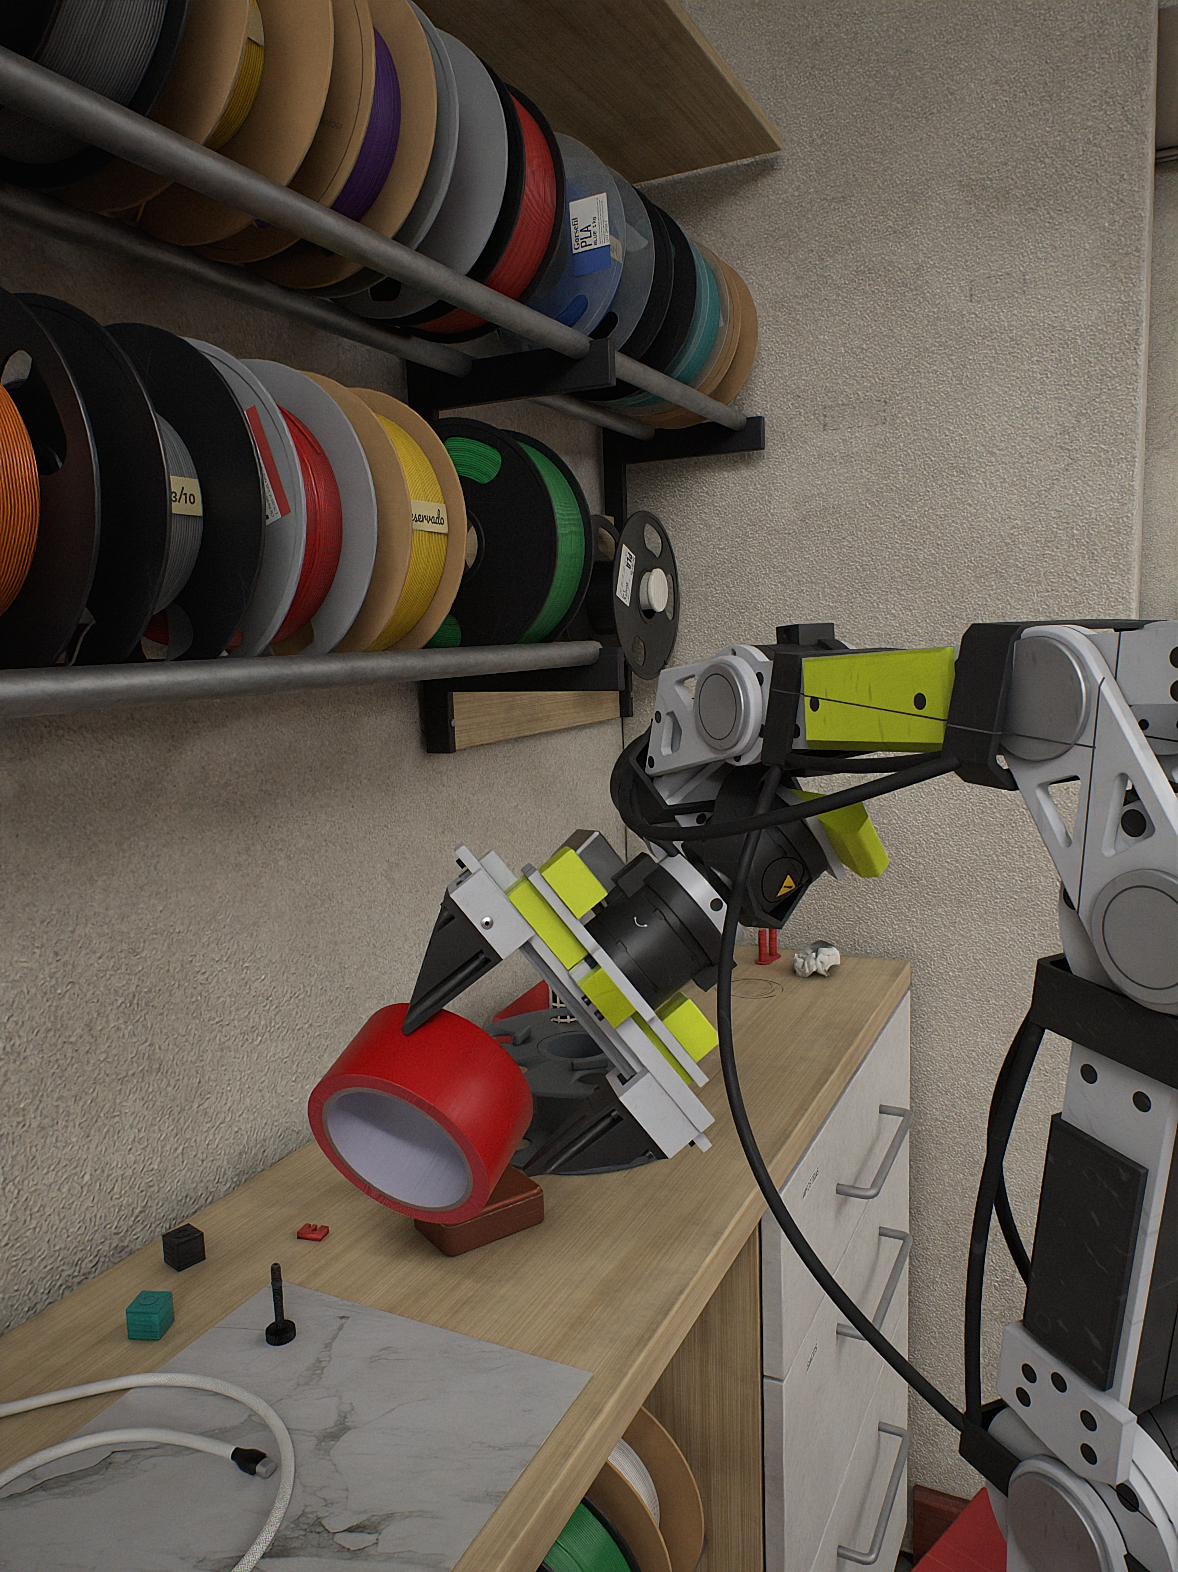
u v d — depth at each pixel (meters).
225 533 0.588
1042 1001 0.380
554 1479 0.549
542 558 0.871
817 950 1.353
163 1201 0.827
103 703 0.529
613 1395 0.608
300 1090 0.960
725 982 0.483
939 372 1.284
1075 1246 0.379
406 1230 0.784
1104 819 0.351
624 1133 0.565
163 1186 0.826
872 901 1.405
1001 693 0.373
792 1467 0.943
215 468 0.585
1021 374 1.246
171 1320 0.684
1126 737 0.341
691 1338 0.942
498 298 0.829
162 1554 0.510
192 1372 0.637
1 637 0.524
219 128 0.637
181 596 0.608
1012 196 1.226
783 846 0.562
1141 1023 0.349
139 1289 0.723
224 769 0.868
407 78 0.705
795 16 1.300
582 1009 0.572
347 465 0.662
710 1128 0.928
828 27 1.285
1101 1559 0.376
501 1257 0.746
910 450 1.310
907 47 1.252
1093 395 1.218
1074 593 1.253
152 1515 0.533
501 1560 0.502
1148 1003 0.343
